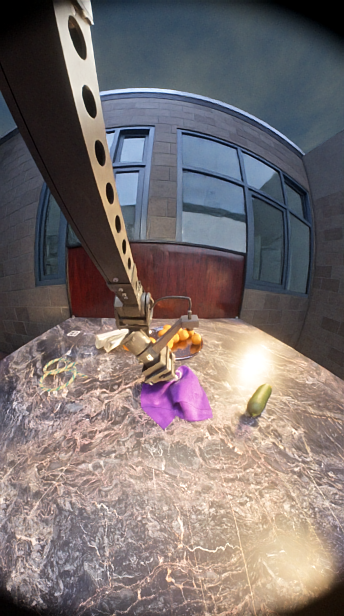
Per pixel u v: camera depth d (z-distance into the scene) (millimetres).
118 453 144
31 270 835
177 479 102
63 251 850
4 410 120
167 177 731
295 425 139
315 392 197
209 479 95
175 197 799
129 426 210
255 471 86
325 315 946
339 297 720
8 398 155
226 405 262
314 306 1138
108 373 380
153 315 984
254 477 76
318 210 717
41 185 571
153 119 438
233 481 82
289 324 1288
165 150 622
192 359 487
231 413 235
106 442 162
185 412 231
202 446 164
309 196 731
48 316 985
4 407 126
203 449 157
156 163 673
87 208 53
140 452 153
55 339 542
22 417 135
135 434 192
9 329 964
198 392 291
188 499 66
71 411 211
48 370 323
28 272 832
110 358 465
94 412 228
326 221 666
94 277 856
